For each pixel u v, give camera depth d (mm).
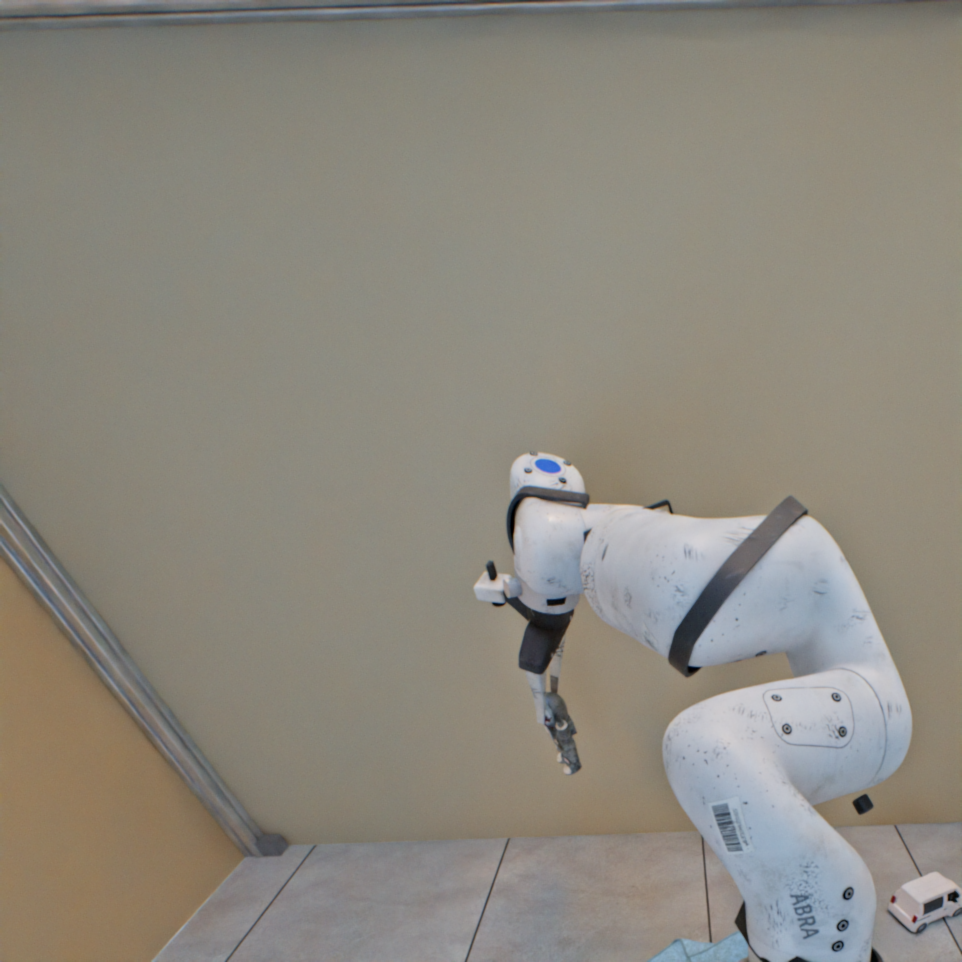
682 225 586
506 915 1011
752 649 351
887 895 1025
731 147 551
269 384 666
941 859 1099
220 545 785
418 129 538
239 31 498
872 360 665
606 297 622
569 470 520
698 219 583
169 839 988
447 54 509
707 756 281
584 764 1060
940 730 1027
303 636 877
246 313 623
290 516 762
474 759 1046
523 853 1146
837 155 556
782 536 321
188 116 530
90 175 553
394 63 512
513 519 519
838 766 321
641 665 925
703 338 647
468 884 1077
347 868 1123
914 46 513
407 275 606
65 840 821
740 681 949
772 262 606
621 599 354
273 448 709
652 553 317
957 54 516
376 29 499
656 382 674
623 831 1182
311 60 510
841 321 640
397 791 1093
